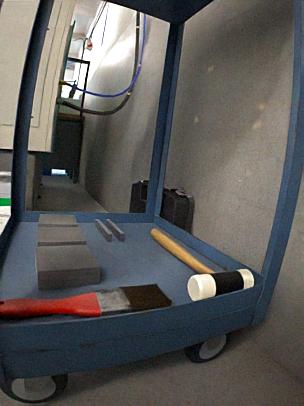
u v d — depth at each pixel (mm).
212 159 611
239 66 508
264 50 435
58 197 1821
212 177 610
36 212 573
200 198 656
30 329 185
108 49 1870
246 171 504
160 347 263
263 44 435
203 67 639
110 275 368
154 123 935
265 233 454
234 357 412
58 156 2660
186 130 724
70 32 1508
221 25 555
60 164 2693
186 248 544
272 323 417
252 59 469
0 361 174
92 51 2820
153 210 733
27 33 740
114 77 1573
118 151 1365
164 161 687
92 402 282
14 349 181
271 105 434
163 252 501
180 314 263
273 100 429
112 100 1570
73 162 2760
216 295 314
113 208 1414
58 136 2602
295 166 296
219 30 564
